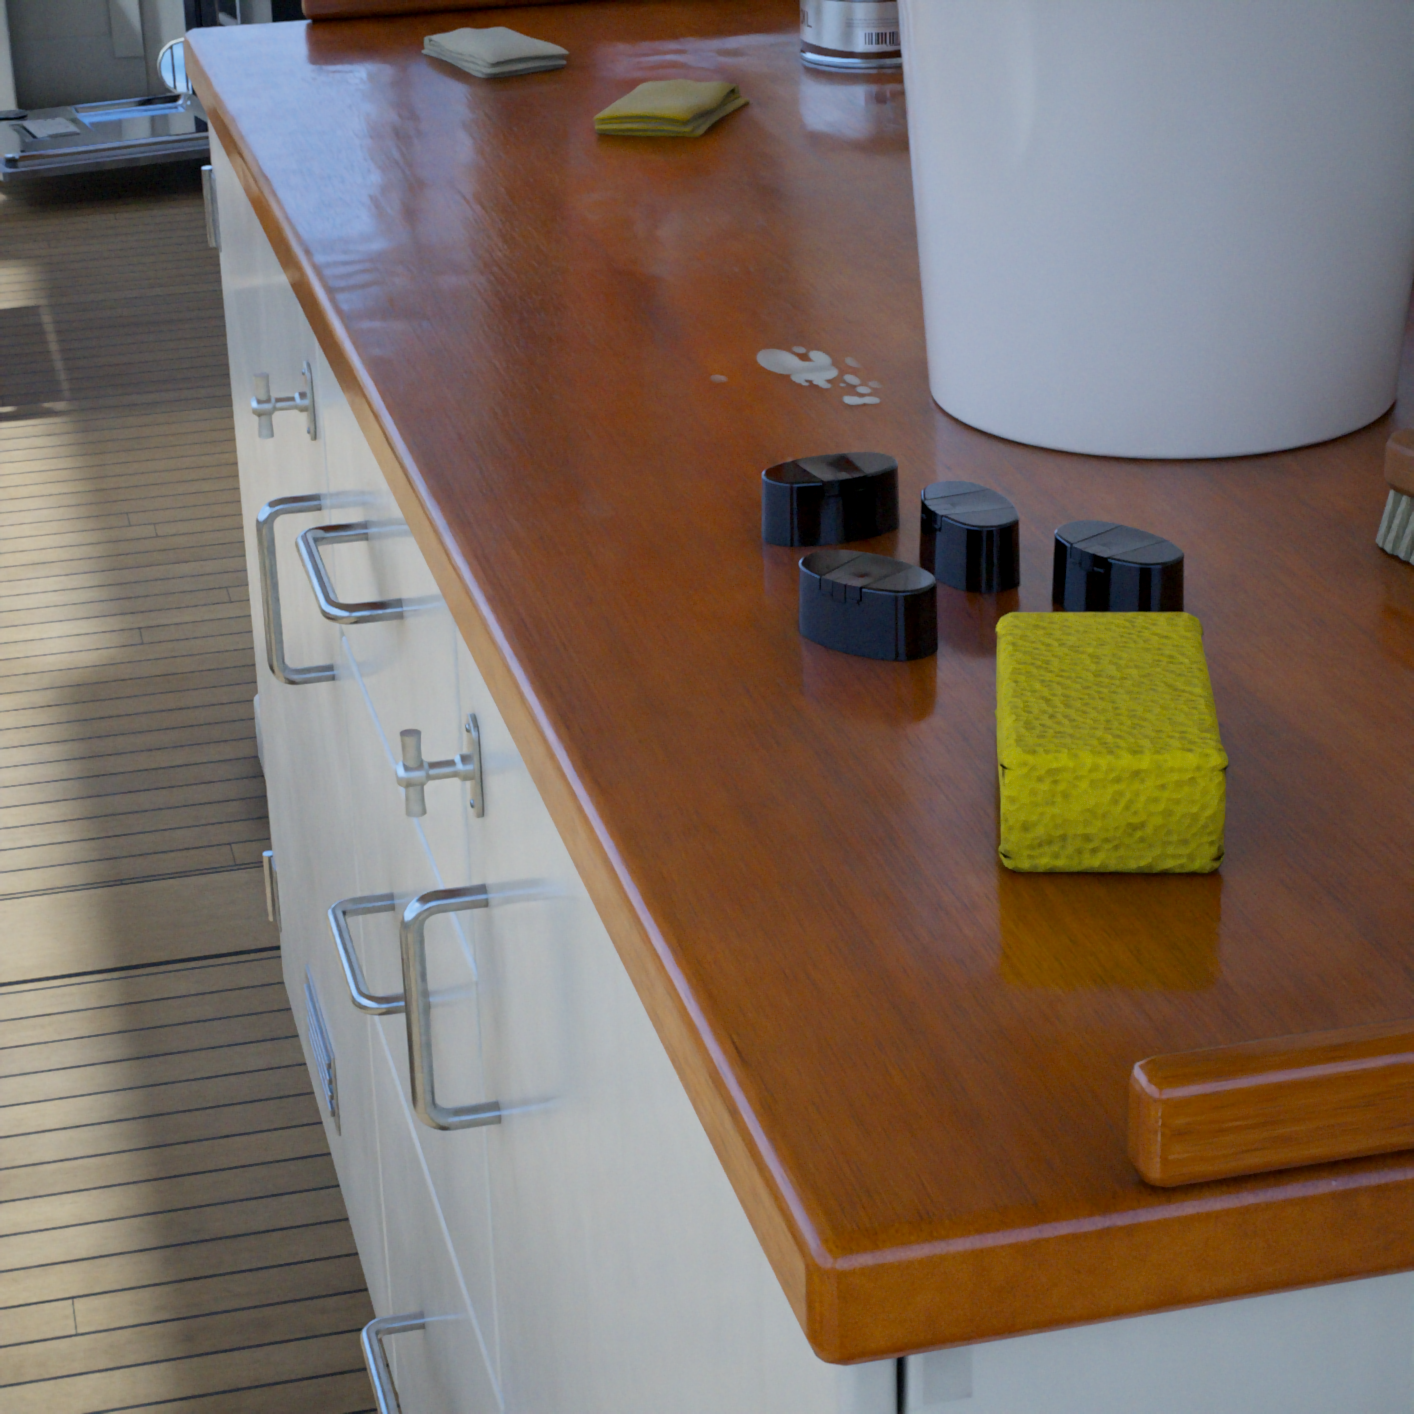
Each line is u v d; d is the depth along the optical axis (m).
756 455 1.417
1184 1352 0.881
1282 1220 0.853
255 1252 2.492
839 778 1.094
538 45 2.197
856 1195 0.847
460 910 1.416
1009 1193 0.846
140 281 5.153
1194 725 1.022
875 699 1.157
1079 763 1.004
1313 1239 0.858
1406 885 1.007
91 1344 2.382
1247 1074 0.835
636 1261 1.152
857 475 1.303
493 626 1.242
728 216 1.810
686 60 2.212
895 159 1.925
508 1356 1.532
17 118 5.788
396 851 1.741
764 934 0.988
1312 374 1.389
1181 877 1.017
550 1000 1.275
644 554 1.304
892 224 1.783
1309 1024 0.926
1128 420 1.389
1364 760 1.096
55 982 2.918
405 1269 1.961
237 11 5.586
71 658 3.652
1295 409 1.393
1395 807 1.060
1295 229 1.352
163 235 5.422
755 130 2.007
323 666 1.955
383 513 1.619
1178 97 1.319
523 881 1.307
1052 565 1.279
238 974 2.923
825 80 2.139
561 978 1.241
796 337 1.584
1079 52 1.322
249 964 2.941
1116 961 0.965
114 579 3.886
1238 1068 0.836
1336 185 1.352
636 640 1.217
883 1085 0.900
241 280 2.263
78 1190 2.584
